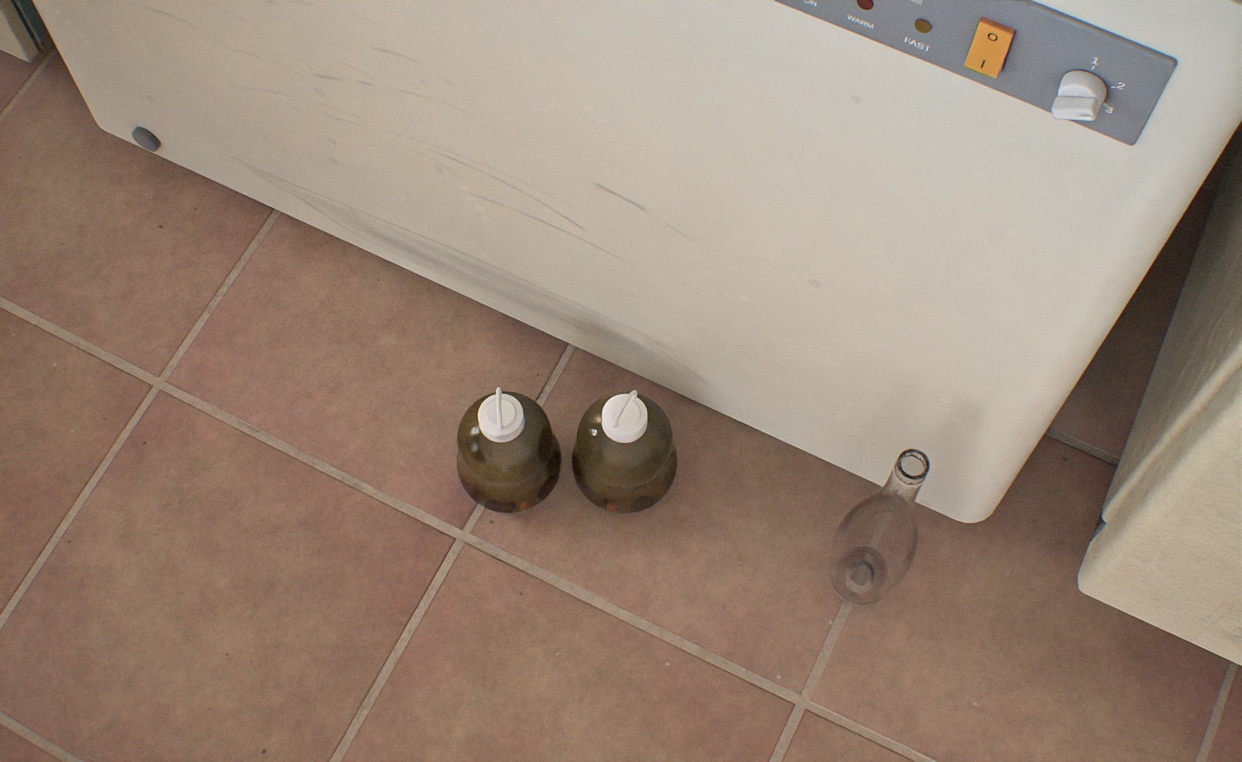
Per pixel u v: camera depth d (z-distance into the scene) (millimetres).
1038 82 830
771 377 1318
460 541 1433
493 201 1286
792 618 1398
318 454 1471
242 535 1435
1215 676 1370
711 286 1229
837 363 1237
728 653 1384
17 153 1628
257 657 1383
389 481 1459
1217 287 1223
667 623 1397
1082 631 1390
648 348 1389
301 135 1357
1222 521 1072
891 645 1386
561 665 1380
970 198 960
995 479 1284
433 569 1420
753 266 1169
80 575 1417
